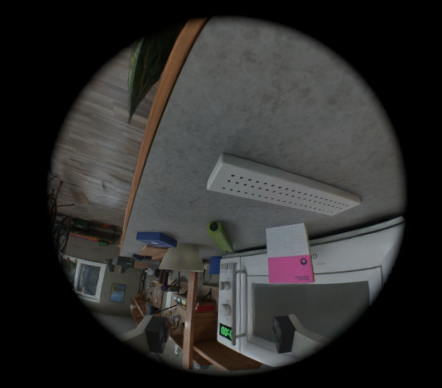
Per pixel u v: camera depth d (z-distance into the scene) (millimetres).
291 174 142
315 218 253
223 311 456
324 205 179
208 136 110
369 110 82
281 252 273
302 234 266
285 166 137
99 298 3661
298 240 265
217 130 105
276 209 223
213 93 83
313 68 67
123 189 2230
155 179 161
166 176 156
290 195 159
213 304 1123
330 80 71
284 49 61
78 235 3656
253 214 243
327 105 84
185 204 216
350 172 140
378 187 161
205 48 63
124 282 4219
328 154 121
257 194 159
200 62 68
